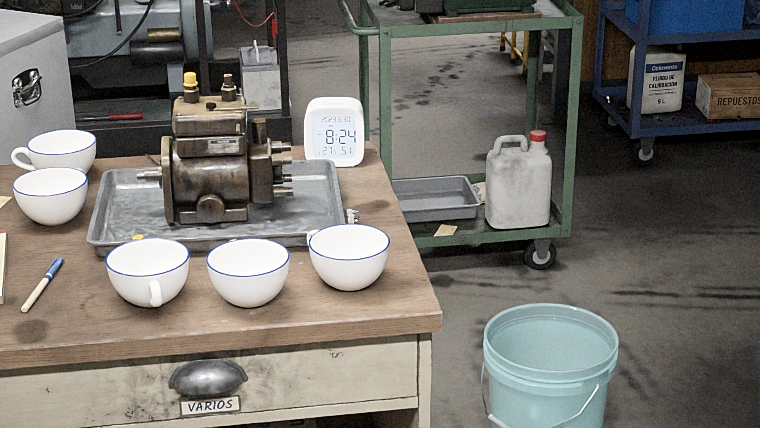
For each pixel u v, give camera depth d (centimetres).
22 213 193.2
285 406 169.2
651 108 459.6
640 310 355.0
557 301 360.2
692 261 382.0
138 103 480.2
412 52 573.4
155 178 188.6
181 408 166.7
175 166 184.8
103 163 211.1
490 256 386.5
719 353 333.5
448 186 398.5
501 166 364.7
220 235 178.6
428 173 445.9
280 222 189.0
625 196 426.1
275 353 165.5
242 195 187.1
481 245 393.4
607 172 445.0
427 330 164.9
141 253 170.2
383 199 196.5
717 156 457.3
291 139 469.0
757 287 366.5
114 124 460.0
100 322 162.4
